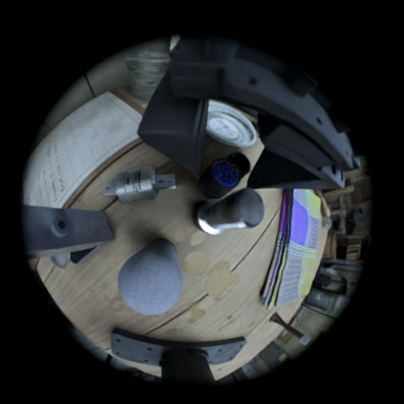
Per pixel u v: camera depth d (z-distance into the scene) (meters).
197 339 0.080
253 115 0.161
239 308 0.099
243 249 0.111
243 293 0.104
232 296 0.100
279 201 0.139
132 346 0.051
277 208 0.135
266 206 0.129
